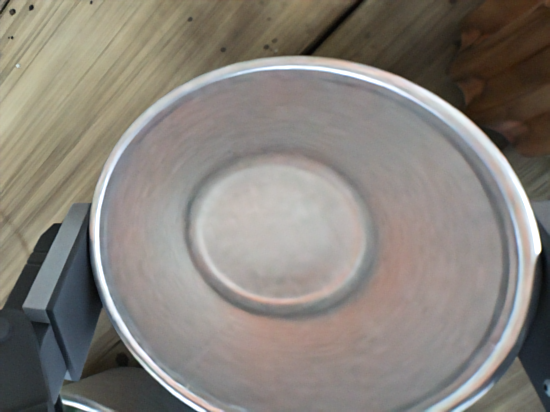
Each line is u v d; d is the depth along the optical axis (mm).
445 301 85
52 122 184
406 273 103
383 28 131
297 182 137
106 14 175
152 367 94
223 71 91
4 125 195
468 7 122
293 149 131
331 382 93
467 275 81
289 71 87
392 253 112
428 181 89
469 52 111
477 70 111
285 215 137
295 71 87
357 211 128
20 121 191
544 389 68
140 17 168
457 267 84
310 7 141
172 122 104
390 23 131
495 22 107
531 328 72
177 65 160
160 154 113
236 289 143
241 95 99
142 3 168
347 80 83
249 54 149
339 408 84
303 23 142
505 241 71
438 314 86
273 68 87
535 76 92
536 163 114
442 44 124
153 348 98
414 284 98
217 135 120
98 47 176
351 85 84
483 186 74
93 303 106
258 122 115
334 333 112
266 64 88
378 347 95
